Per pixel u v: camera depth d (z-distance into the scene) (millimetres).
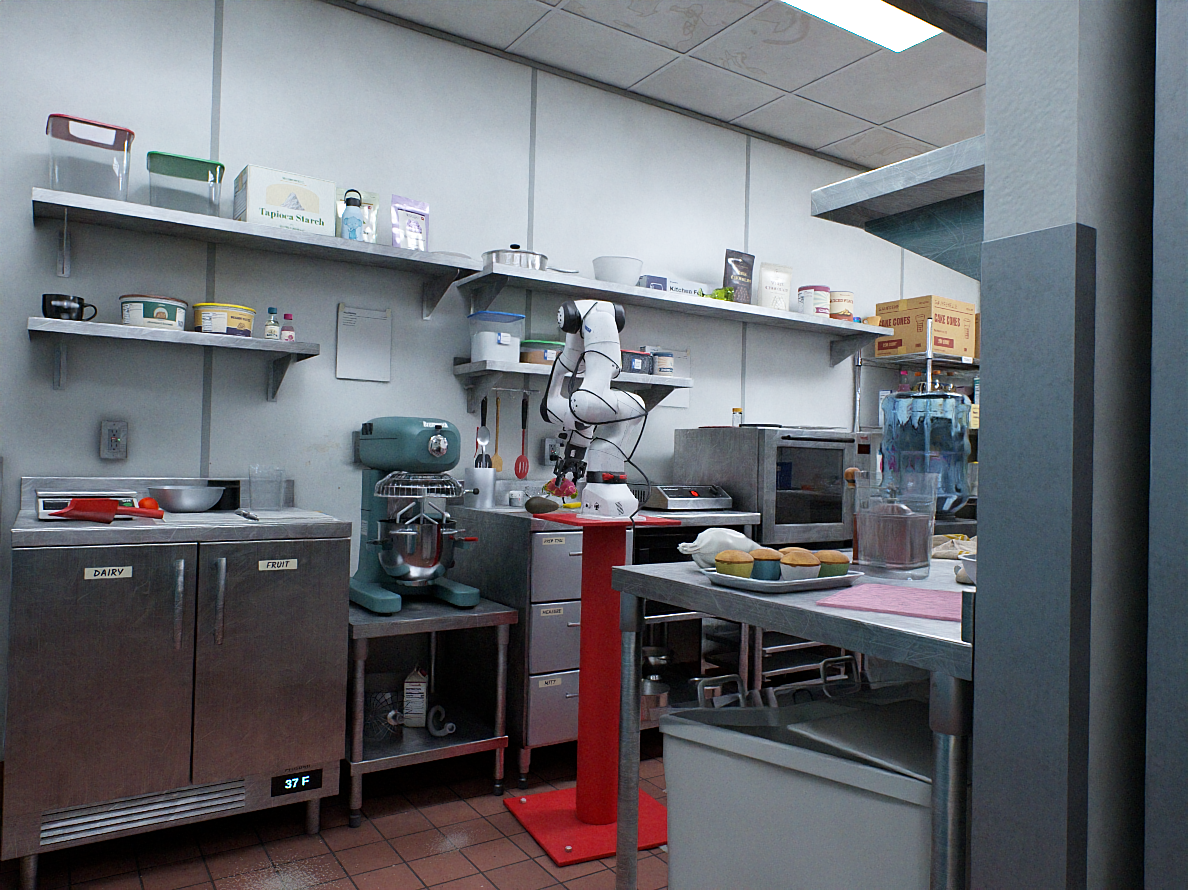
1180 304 791
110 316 2660
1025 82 900
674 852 1473
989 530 918
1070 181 857
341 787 2735
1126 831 910
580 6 3062
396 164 3174
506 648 2711
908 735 1209
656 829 2448
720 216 4063
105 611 2047
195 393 2795
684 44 3323
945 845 959
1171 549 792
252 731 2233
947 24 1339
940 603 1178
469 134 3338
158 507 2461
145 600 2095
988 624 916
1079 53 855
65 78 2594
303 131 2986
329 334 3037
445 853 2299
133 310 2513
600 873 2209
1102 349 881
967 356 4458
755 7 3040
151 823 2144
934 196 1171
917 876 1057
